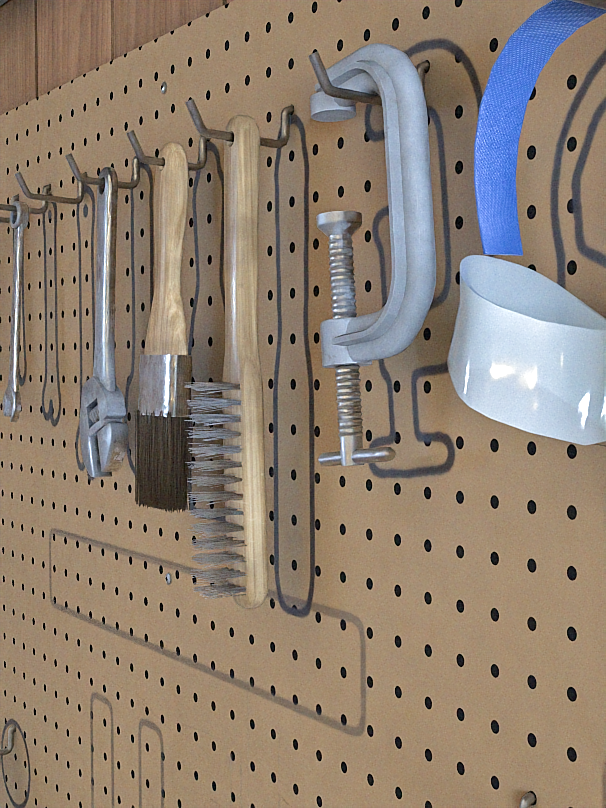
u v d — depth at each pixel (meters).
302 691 0.760
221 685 0.845
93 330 1.011
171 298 0.820
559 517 0.573
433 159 0.644
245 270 0.733
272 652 0.788
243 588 0.738
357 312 0.703
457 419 0.632
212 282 0.844
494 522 0.611
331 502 0.729
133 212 0.944
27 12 1.196
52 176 1.078
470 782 0.630
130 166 0.947
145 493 0.840
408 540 0.669
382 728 0.692
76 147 1.033
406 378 0.667
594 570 0.556
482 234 0.541
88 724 1.038
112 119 0.972
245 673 0.818
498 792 0.612
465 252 0.624
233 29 0.813
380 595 0.691
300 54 0.747
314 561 0.745
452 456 0.636
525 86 0.528
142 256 0.933
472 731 0.628
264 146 0.749
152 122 0.914
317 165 0.734
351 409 0.648
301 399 0.754
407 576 0.670
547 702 0.582
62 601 1.080
